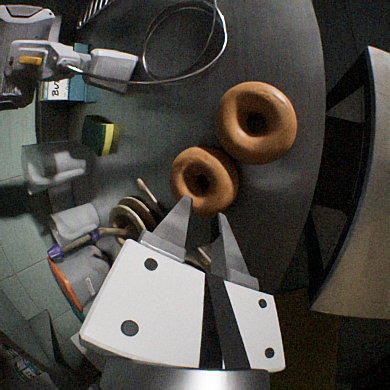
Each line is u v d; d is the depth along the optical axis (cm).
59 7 23.5
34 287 42.4
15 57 11.3
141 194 33.1
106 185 39.1
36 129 37.7
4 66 11.1
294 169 18.0
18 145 34.1
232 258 11.7
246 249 24.3
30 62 13.2
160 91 24.8
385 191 12.3
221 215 16.6
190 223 28.6
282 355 5.2
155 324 5.1
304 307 83.1
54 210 46.7
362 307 15.2
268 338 6.0
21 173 36.7
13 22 7.3
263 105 14.7
